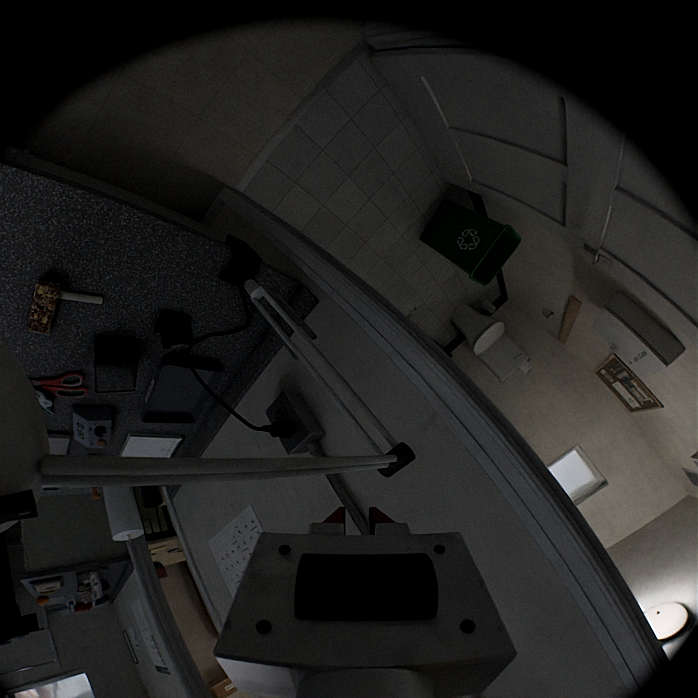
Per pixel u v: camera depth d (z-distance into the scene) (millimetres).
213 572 804
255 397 680
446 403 391
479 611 93
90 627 1969
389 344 448
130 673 1884
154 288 415
